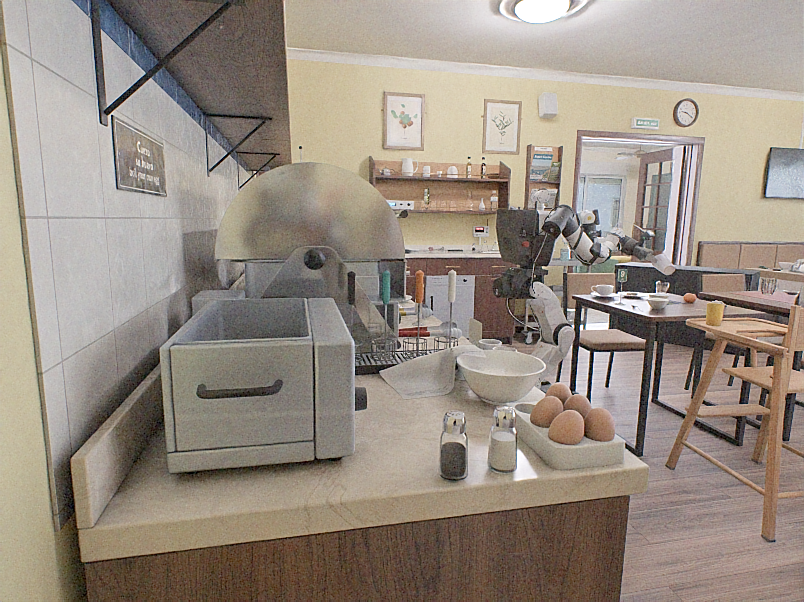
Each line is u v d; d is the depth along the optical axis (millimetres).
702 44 4003
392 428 743
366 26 3724
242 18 698
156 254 850
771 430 1854
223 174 1682
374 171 4347
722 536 1852
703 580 1622
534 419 691
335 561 561
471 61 4507
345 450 621
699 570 1669
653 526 1908
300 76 4319
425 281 4369
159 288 864
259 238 1058
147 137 800
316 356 595
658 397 3324
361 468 623
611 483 629
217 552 528
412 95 4534
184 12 680
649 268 4856
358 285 1106
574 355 3020
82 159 559
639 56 4311
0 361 405
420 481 593
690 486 2202
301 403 599
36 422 459
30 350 451
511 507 601
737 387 3550
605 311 2705
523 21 3551
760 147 5474
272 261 1081
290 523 542
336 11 3463
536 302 2746
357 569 569
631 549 1772
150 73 622
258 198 1045
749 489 2184
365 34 3885
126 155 698
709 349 4561
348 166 4533
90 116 584
